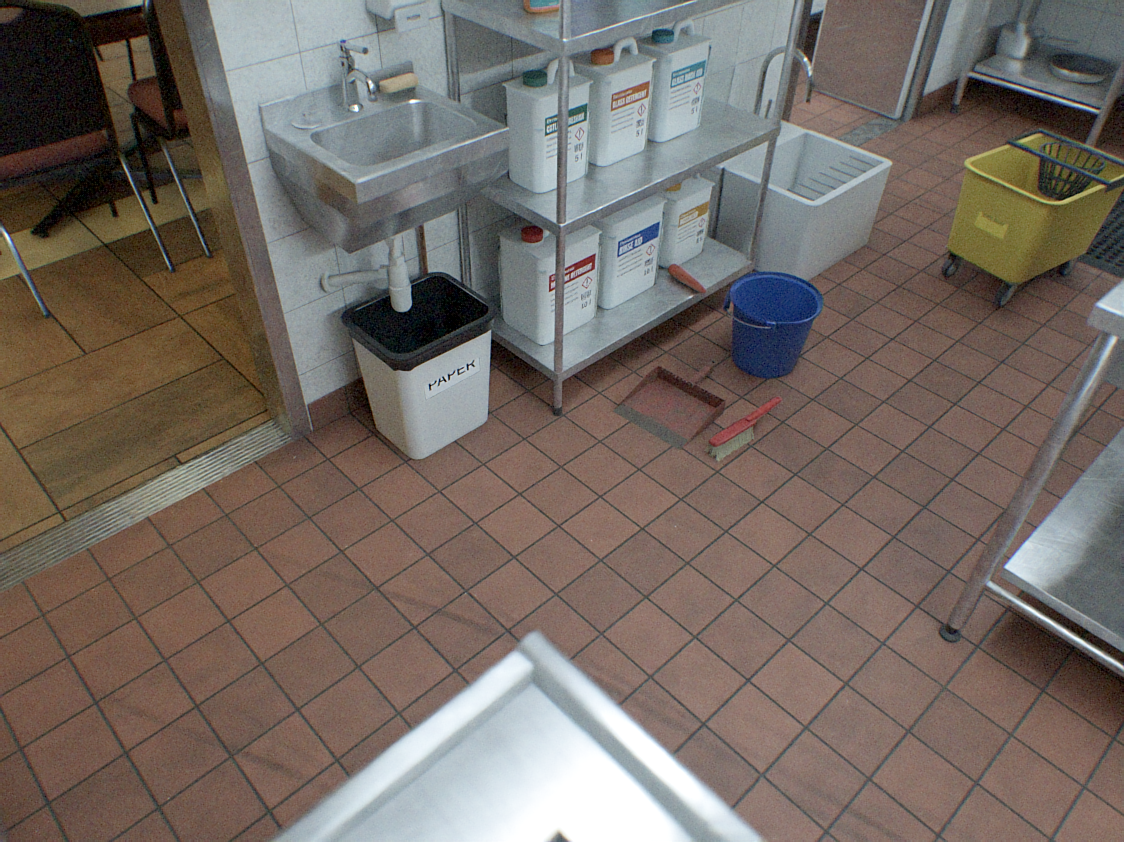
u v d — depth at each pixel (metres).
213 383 2.587
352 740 1.757
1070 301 2.994
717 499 2.270
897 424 2.503
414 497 2.257
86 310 2.854
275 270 2.089
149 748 1.737
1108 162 2.894
